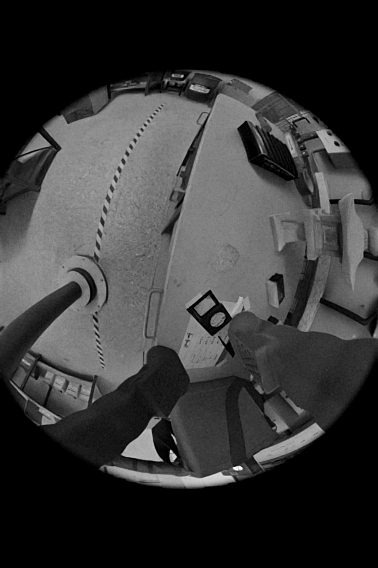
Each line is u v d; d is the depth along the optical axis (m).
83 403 0.933
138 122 0.569
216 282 0.243
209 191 0.195
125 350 1.178
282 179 0.225
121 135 0.597
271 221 0.237
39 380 0.660
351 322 0.112
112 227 0.879
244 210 0.221
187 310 0.236
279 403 0.211
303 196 0.263
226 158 0.182
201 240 0.215
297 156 0.174
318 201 0.226
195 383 0.312
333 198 0.155
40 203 0.544
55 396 0.664
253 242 0.244
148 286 1.078
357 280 0.111
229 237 0.227
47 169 0.408
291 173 0.180
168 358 0.067
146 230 0.960
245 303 0.278
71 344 0.989
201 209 0.201
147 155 0.762
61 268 0.778
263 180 0.213
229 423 0.171
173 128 0.694
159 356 0.066
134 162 0.757
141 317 1.131
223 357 0.314
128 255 0.972
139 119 0.549
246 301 0.277
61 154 0.420
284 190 0.235
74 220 0.756
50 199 0.589
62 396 0.777
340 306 0.157
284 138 0.176
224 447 0.094
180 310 0.239
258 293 0.284
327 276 0.225
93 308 0.945
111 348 1.131
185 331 0.255
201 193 0.193
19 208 0.385
